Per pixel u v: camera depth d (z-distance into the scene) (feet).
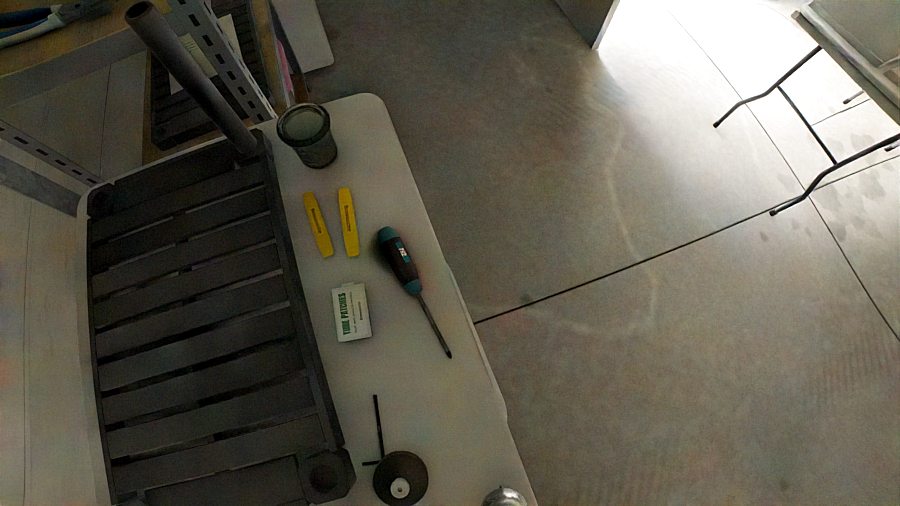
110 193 1.670
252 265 1.535
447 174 4.538
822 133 4.800
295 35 4.334
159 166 1.713
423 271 1.641
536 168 4.556
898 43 2.483
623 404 3.635
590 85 5.008
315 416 1.338
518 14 5.511
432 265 1.649
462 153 4.635
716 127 4.774
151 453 1.381
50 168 2.118
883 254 4.116
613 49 5.264
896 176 4.538
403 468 1.302
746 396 3.598
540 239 4.248
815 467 3.294
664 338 3.848
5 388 1.458
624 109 4.868
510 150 4.644
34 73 1.285
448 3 5.606
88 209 1.643
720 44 5.388
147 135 2.780
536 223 4.314
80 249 1.697
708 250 4.177
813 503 3.177
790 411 3.511
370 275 1.637
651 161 4.589
